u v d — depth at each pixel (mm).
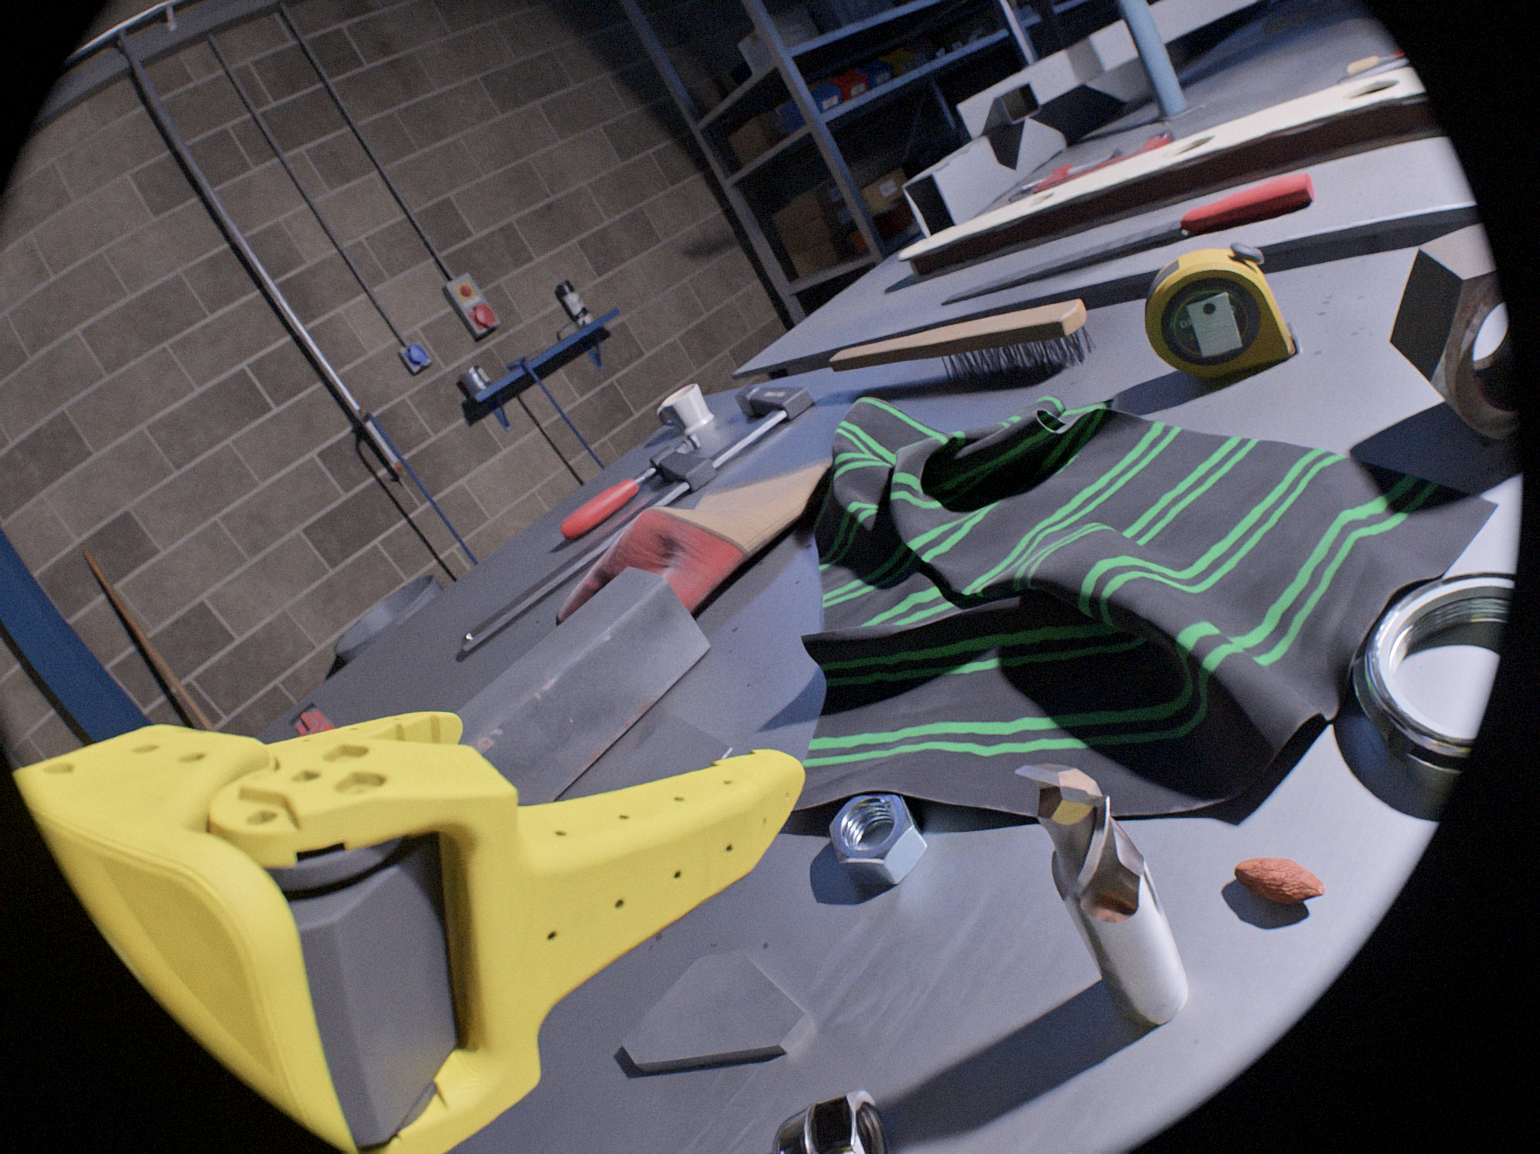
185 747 74
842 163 2670
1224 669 191
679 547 496
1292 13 1526
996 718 262
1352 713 184
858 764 276
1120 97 1643
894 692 305
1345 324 353
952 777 244
